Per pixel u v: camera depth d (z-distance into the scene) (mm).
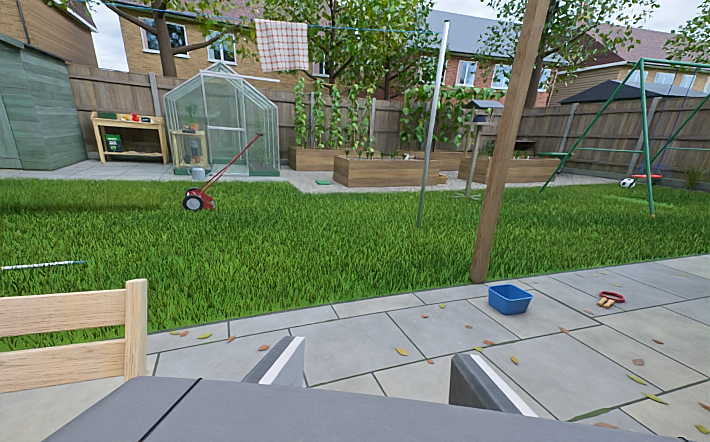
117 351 580
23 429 1237
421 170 6672
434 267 2614
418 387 1471
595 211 4870
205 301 2065
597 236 3747
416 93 8746
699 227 4243
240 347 1665
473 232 3781
